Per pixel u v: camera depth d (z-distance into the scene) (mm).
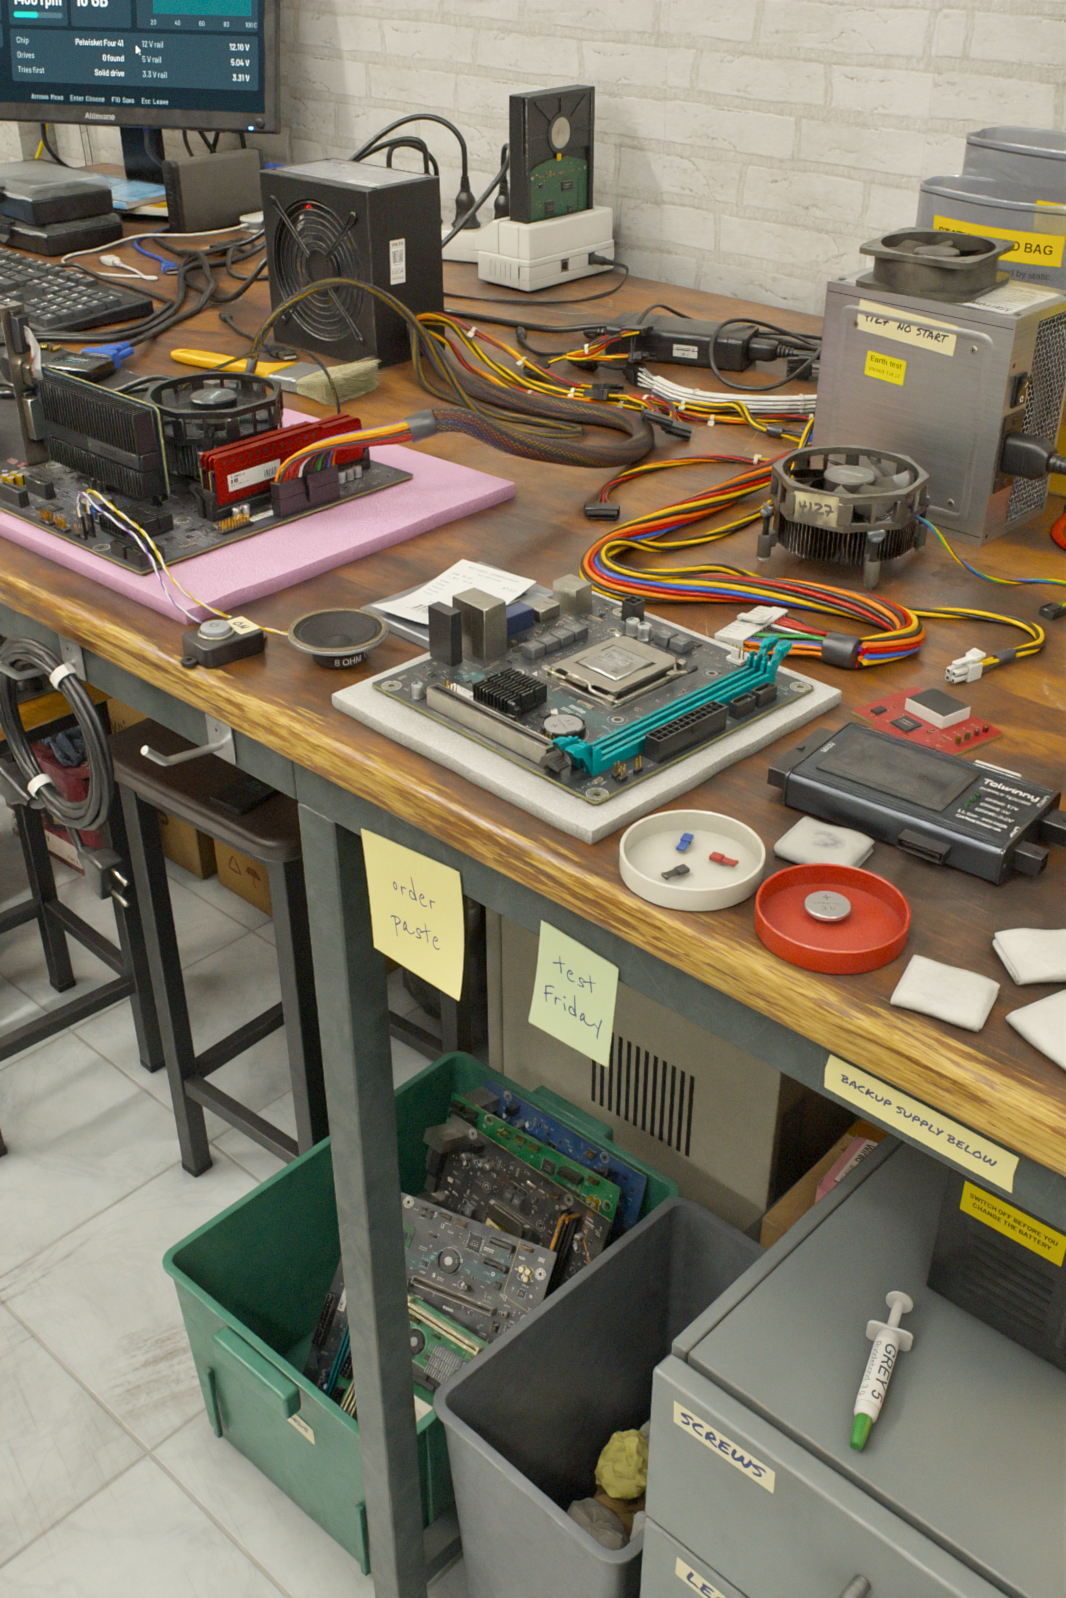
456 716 808
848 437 1076
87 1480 1499
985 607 958
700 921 684
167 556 990
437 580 972
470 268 1694
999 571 1004
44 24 1874
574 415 1245
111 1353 1624
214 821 1431
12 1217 1783
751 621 919
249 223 1840
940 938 673
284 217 1379
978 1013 620
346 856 882
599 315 1530
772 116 1498
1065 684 872
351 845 882
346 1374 1520
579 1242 1506
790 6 1441
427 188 1345
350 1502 1368
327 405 1294
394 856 832
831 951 646
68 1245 1748
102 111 1890
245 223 1841
